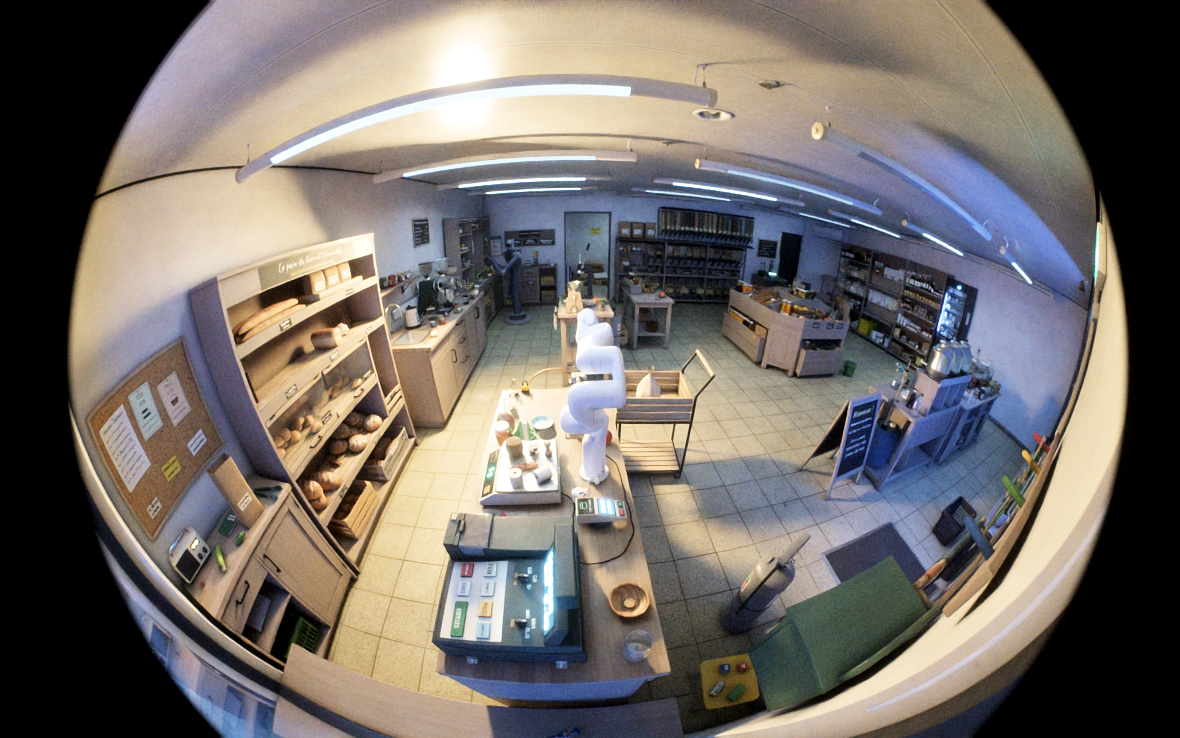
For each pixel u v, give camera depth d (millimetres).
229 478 698
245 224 955
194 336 689
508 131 1759
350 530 1577
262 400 1071
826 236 6586
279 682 370
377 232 2528
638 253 7134
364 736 348
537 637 582
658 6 476
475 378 4025
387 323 2769
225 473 680
